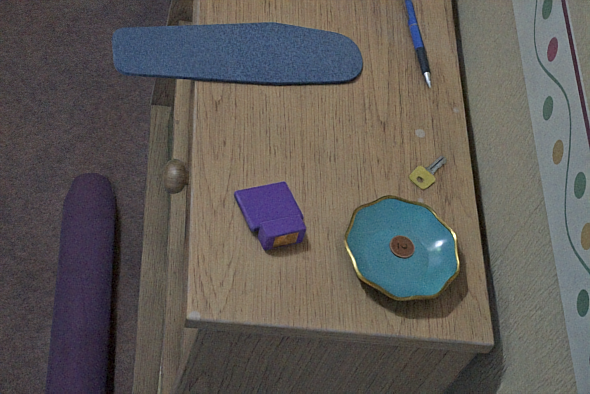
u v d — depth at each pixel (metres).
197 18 1.195
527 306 1.053
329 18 1.238
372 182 1.132
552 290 1.005
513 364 1.070
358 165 1.139
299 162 1.124
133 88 2.128
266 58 1.180
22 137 2.015
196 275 1.029
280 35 1.201
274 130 1.139
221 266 1.040
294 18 1.226
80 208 1.870
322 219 1.094
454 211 1.136
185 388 1.159
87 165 2.014
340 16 1.243
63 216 1.890
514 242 1.098
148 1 2.251
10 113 2.036
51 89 2.084
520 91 1.124
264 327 1.022
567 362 0.964
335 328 1.033
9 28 2.137
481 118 1.220
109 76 2.130
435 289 1.059
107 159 2.031
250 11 1.217
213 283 1.029
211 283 1.029
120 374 1.819
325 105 1.171
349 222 1.099
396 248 1.087
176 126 1.658
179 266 1.535
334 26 1.233
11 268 1.874
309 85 1.181
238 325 1.017
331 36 1.217
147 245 1.796
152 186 1.858
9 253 1.888
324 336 1.040
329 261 1.070
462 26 1.313
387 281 1.067
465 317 1.072
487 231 1.168
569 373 0.958
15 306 1.840
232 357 1.101
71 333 1.746
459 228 1.126
